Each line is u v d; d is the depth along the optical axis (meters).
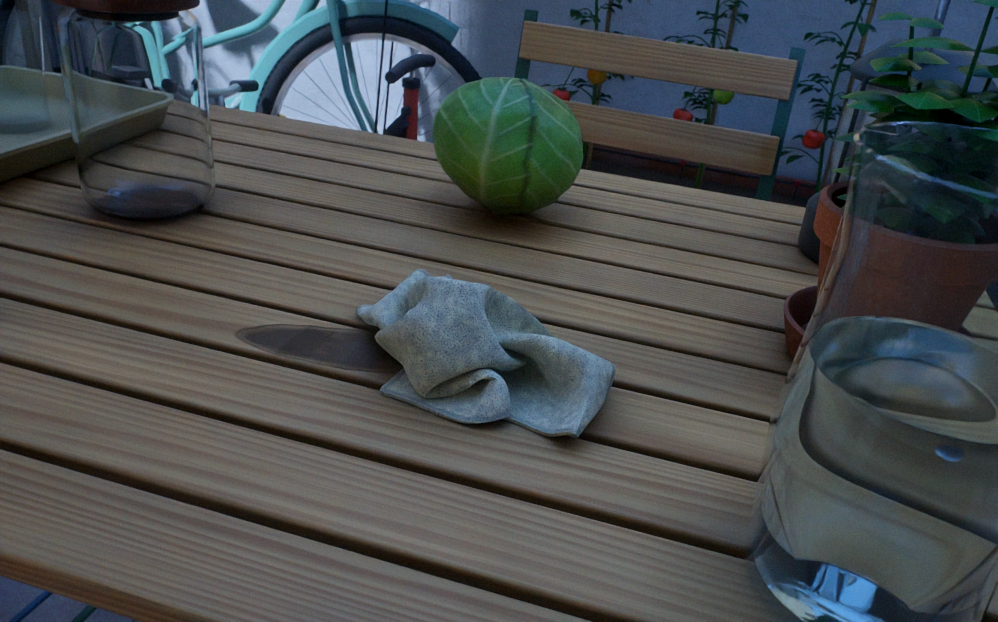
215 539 0.350
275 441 0.413
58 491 0.367
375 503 0.379
